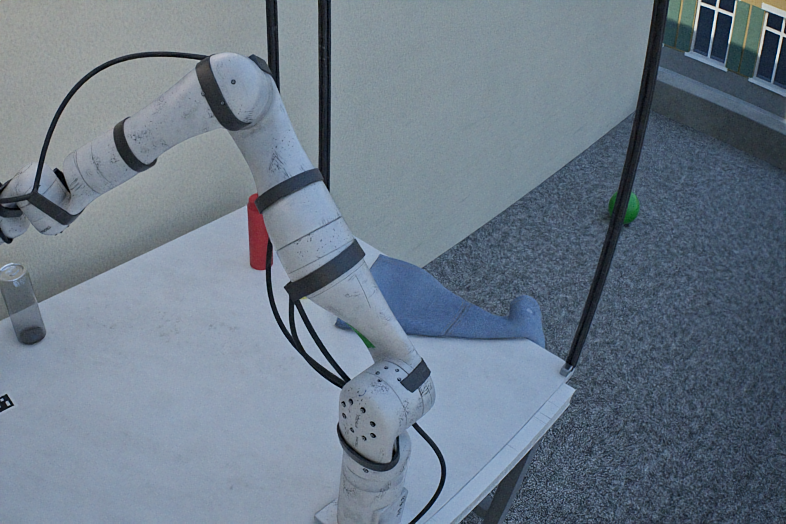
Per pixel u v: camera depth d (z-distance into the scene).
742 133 3.327
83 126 1.461
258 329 1.334
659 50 0.837
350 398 0.760
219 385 1.207
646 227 2.778
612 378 2.037
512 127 2.736
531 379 1.158
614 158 3.342
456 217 2.693
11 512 0.949
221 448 1.078
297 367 1.239
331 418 1.126
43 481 1.010
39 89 1.358
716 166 3.212
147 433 1.109
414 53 2.109
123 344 1.306
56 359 1.268
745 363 1.964
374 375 0.766
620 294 2.407
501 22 2.385
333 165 2.056
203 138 1.694
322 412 1.139
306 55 1.810
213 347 1.294
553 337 2.251
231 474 1.030
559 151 3.184
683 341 2.128
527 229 2.840
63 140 1.442
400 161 2.278
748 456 1.608
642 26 3.472
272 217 0.801
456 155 2.508
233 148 1.771
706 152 3.355
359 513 0.853
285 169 0.821
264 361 1.256
